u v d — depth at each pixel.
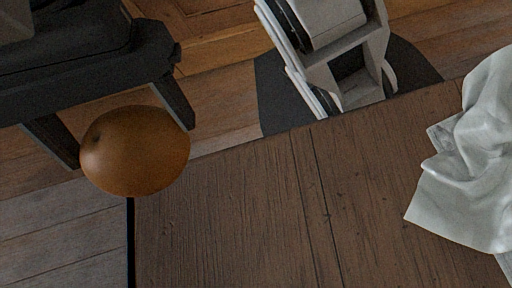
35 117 0.328
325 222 0.455
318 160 0.486
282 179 0.476
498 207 0.454
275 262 0.436
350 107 1.110
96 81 0.332
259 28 1.503
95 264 1.261
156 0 1.313
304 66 0.906
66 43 0.314
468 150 0.452
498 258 0.439
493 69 0.477
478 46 1.624
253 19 1.481
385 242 0.446
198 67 1.540
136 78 0.341
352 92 1.097
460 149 0.451
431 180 0.460
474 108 0.444
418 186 0.446
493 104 0.433
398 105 0.519
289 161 0.485
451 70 1.574
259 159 0.486
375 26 0.955
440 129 0.504
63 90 0.326
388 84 1.182
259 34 1.520
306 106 1.307
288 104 1.310
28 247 1.281
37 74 0.317
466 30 1.657
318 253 0.441
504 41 1.635
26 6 0.220
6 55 0.304
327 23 0.843
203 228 0.451
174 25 1.397
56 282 1.238
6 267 1.255
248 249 0.442
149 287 0.425
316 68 0.914
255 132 1.456
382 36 0.968
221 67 1.573
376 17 0.953
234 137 1.447
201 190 0.470
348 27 0.881
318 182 0.475
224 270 0.432
